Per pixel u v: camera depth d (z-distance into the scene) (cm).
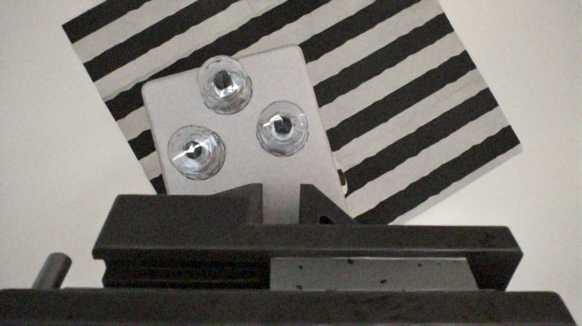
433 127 38.4
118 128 37.2
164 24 37.6
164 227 9.1
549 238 38.5
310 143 15.6
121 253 8.7
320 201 13.8
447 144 38.4
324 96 38.0
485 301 7.8
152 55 37.4
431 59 38.7
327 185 15.5
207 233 9.0
